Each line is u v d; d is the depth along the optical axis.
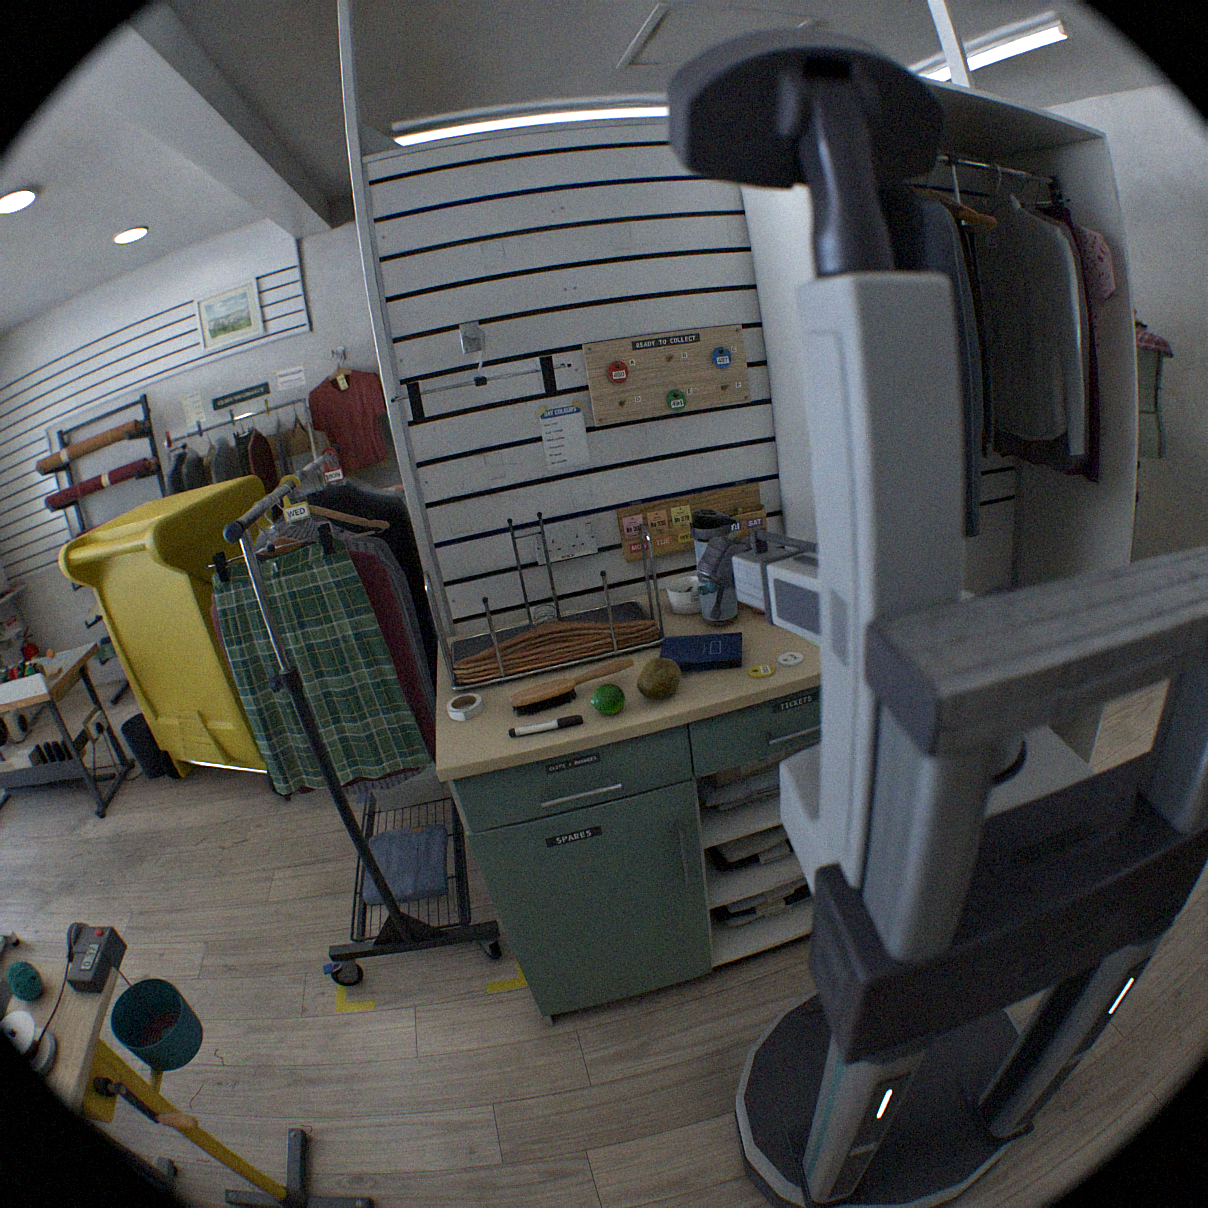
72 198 1.759
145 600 2.295
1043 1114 0.899
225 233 3.316
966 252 1.219
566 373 1.529
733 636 1.392
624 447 1.619
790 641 1.380
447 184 1.311
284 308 3.604
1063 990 0.634
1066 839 0.518
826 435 0.463
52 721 3.525
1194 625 0.355
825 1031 1.116
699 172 0.429
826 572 0.520
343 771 1.569
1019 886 0.489
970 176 1.553
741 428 1.669
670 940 1.426
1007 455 1.719
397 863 1.859
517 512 1.613
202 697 2.439
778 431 1.664
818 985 0.597
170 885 2.034
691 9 1.721
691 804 1.293
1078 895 0.453
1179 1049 0.858
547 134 1.316
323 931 1.847
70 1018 0.567
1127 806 0.526
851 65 0.350
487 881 1.249
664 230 1.459
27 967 0.588
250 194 2.344
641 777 1.242
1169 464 2.559
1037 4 1.295
